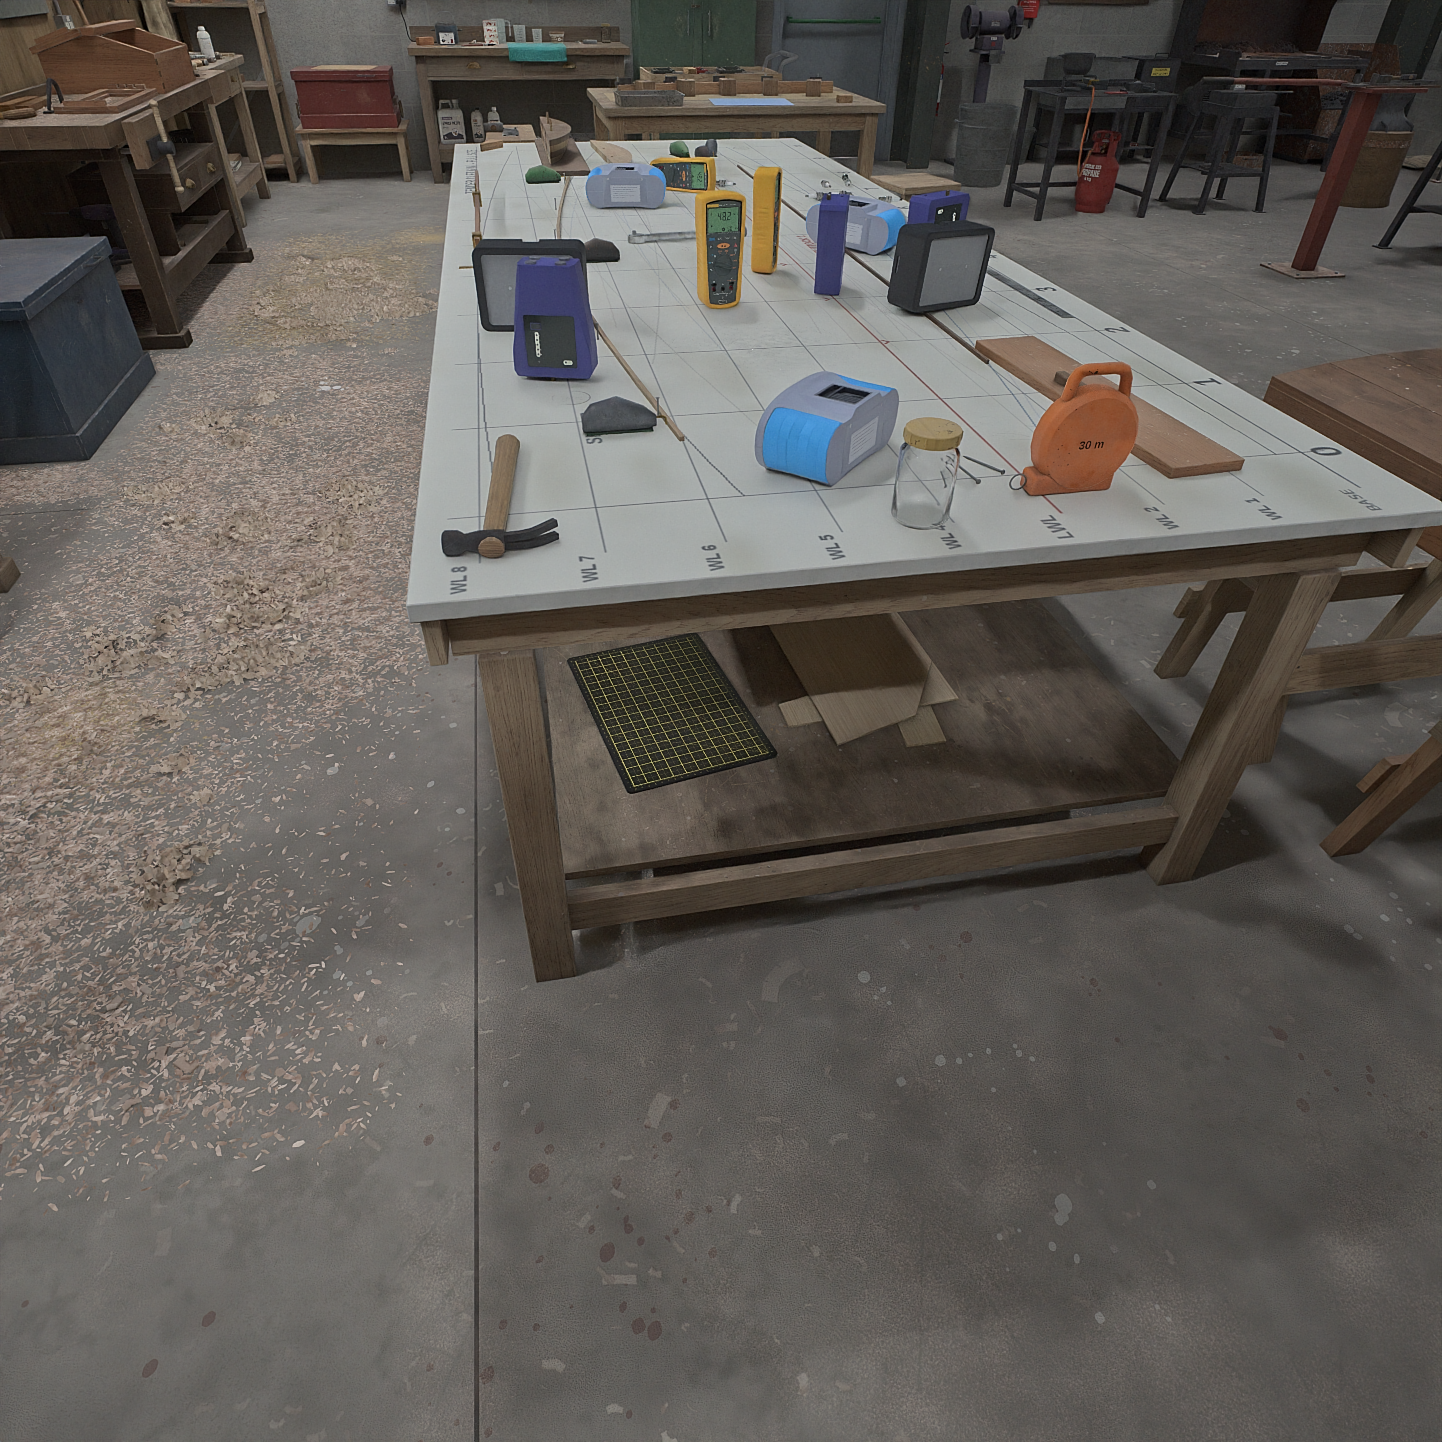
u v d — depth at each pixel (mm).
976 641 2081
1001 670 1996
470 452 1357
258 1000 1562
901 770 1745
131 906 1714
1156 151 6279
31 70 4582
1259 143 8727
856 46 7886
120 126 3658
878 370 1649
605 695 1909
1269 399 1833
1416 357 1815
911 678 1936
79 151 3650
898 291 1888
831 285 1996
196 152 4694
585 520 1196
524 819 1352
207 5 6490
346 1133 1387
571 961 1576
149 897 1731
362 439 3386
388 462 3233
